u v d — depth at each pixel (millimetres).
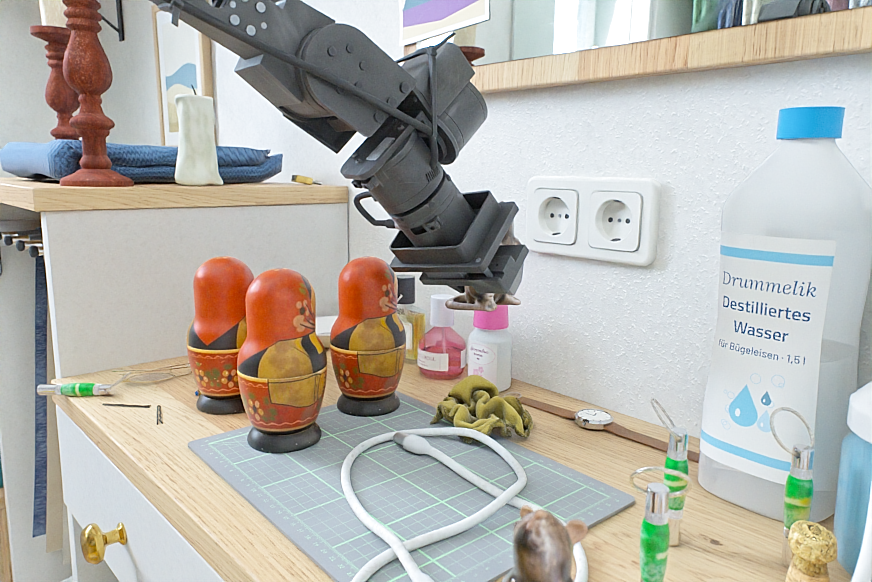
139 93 1538
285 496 473
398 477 504
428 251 524
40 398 1084
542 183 685
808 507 393
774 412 402
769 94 523
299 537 422
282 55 408
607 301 654
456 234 520
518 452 551
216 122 1258
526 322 735
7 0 1546
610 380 661
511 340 709
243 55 434
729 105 546
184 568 479
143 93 1519
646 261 607
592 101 641
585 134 651
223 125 1238
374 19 874
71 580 1139
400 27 801
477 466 524
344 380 621
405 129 480
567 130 667
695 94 566
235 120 1200
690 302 590
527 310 732
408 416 627
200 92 1262
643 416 638
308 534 425
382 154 473
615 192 620
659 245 606
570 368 697
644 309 624
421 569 390
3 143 1577
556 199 685
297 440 548
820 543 365
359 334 606
